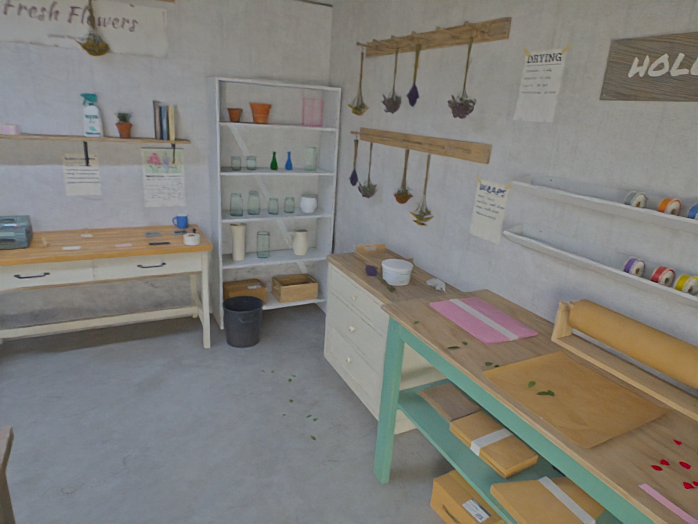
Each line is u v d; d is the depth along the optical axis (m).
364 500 2.111
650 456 1.195
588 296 1.801
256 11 3.304
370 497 2.130
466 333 1.803
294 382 2.972
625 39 1.574
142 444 2.353
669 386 1.494
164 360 3.115
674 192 1.495
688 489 1.093
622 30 1.600
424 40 2.540
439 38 2.427
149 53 3.071
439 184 2.561
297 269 4.097
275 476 2.211
